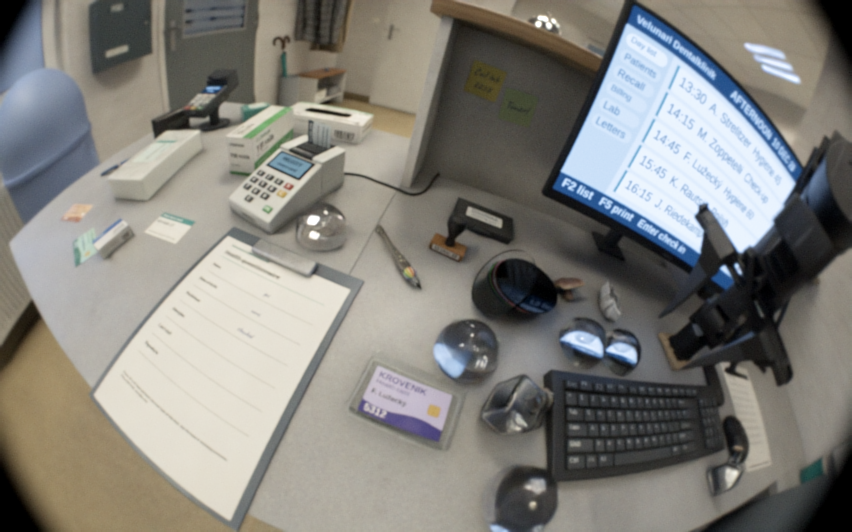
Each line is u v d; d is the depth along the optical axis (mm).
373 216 471
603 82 276
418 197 546
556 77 470
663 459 231
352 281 360
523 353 342
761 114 179
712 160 263
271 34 1796
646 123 283
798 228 59
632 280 539
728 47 1394
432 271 411
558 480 215
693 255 360
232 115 682
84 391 488
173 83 1132
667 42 204
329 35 2065
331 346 291
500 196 680
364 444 226
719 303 295
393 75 3138
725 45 1413
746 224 281
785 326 475
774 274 97
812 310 348
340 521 167
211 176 450
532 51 449
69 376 475
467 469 226
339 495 185
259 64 1867
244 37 1521
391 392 267
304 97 2604
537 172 617
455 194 590
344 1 1846
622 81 264
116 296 229
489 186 669
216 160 493
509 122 559
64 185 422
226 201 411
